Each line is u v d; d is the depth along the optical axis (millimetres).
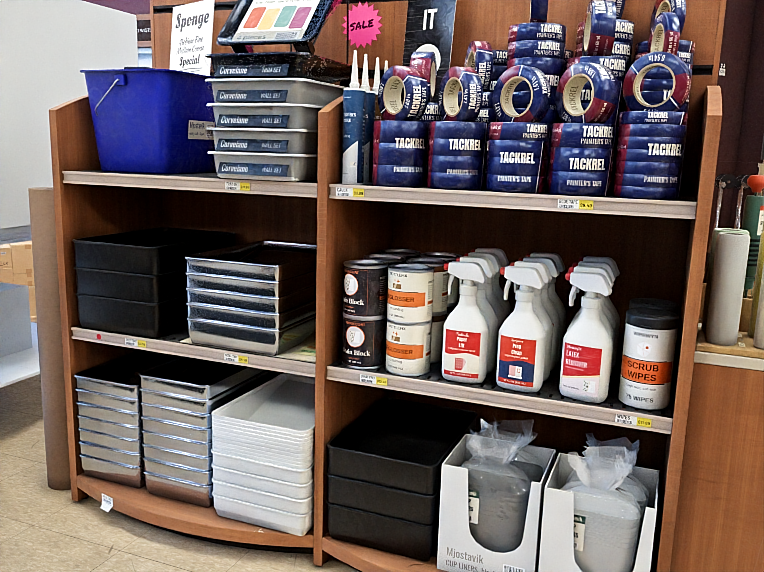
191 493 1936
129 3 4827
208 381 2057
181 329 2025
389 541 1731
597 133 1428
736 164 3168
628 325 1503
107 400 2009
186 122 1933
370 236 1908
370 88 1814
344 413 1863
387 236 2022
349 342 1721
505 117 1539
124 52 2792
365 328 1701
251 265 1756
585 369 1519
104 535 1958
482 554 1638
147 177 1840
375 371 1704
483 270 1609
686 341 1404
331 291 1719
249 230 2231
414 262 1756
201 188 1783
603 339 1501
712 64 1677
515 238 1921
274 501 1810
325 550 1808
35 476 2288
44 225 2045
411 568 1686
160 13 2221
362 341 1707
